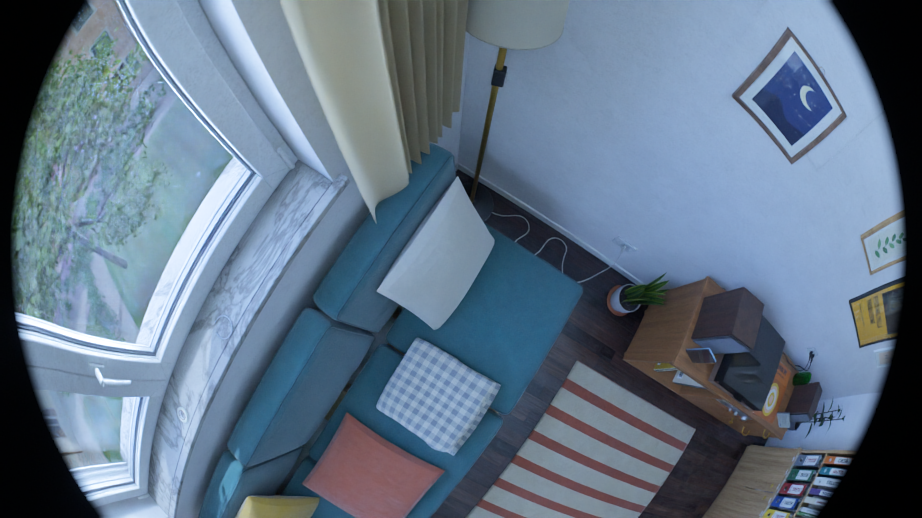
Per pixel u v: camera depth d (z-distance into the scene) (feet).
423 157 3.731
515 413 5.696
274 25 1.349
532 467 5.432
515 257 4.944
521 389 4.556
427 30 1.745
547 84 3.540
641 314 6.173
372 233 3.506
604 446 5.538
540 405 5.740
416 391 4.114
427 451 4.273
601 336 6.057
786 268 3.000
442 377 4.139
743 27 1.431
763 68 1.550
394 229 3.532
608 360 5.955
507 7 1.943
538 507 5.221
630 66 2.654
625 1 2.068
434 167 3.691
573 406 5.722
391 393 4.099
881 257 0.942
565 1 1.960
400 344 4.634
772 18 1.065
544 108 3.923
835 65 0.675
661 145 3.231
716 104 2.304
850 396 2.201
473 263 4.387
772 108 1.786
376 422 4.334
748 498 3.700
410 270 3.656
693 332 3.996
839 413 2.394
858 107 0.641
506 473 5.396
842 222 1.645
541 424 5.634
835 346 2.594
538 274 4.900
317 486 3.769
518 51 3.332
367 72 1.495
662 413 5.691
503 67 3.064
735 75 1.894
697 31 1.840
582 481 5.360
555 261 6.346
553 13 2.005
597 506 5.208
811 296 2.800
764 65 1.517
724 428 5.585
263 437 2.975
